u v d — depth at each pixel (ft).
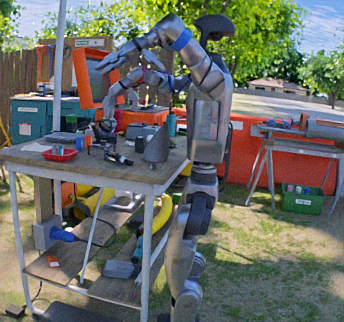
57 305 4.348
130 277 4.279
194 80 2.848
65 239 4.648
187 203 3.477
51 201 4.827
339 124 9.426
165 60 11.866
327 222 8.649
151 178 3.160
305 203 9.161
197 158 3.328
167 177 3.258
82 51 5.590
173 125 5.520
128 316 4.634
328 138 8.752
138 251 4.810
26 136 11.593
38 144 4.101
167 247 3.310
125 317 4.603
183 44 2.560
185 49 2.594
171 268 3.365
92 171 3.309
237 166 11.845
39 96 11.695
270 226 8.174
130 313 4.711
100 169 3.286
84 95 5.769
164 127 3.692
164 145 3.725
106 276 4.279
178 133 5.801
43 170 3.627
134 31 16.067
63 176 3.571
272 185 9.297
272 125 10.130
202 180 3.446
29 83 13.558
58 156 3.398
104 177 3.437
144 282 3.647
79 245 5.054
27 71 13.456
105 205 6.642
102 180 3.451
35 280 5.235
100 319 4.181
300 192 9.685
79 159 3.616
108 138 4.460
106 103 3.672
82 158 3.670
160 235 5.671
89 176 3.482
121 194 6.995
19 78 13.700
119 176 3.242
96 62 6.522
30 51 13.204
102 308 4.758
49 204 4.776
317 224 8.483
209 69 2.732
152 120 5.555
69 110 10.894
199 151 3.280
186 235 3.372
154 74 3.573
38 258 4.501
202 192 3.431
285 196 9.313
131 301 3.786
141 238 5.130
